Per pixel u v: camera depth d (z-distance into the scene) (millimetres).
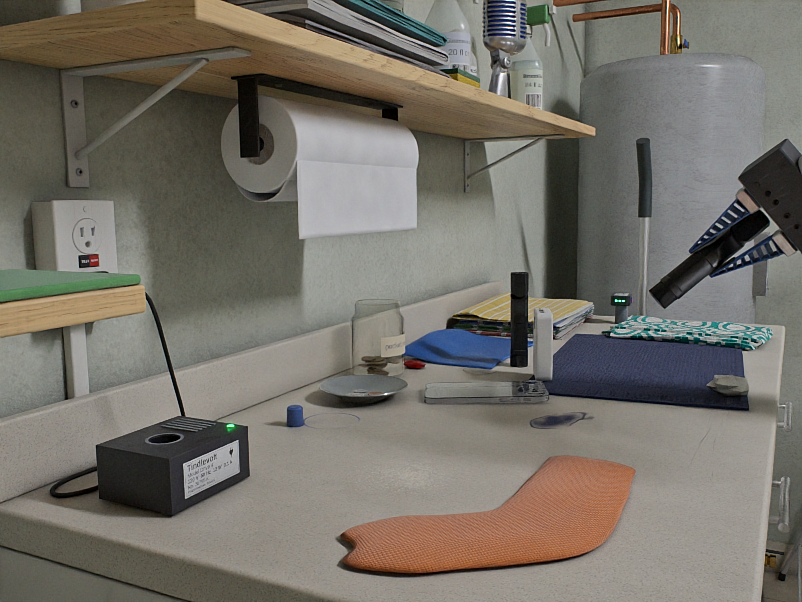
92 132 764
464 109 1087
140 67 699
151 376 819
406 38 874
